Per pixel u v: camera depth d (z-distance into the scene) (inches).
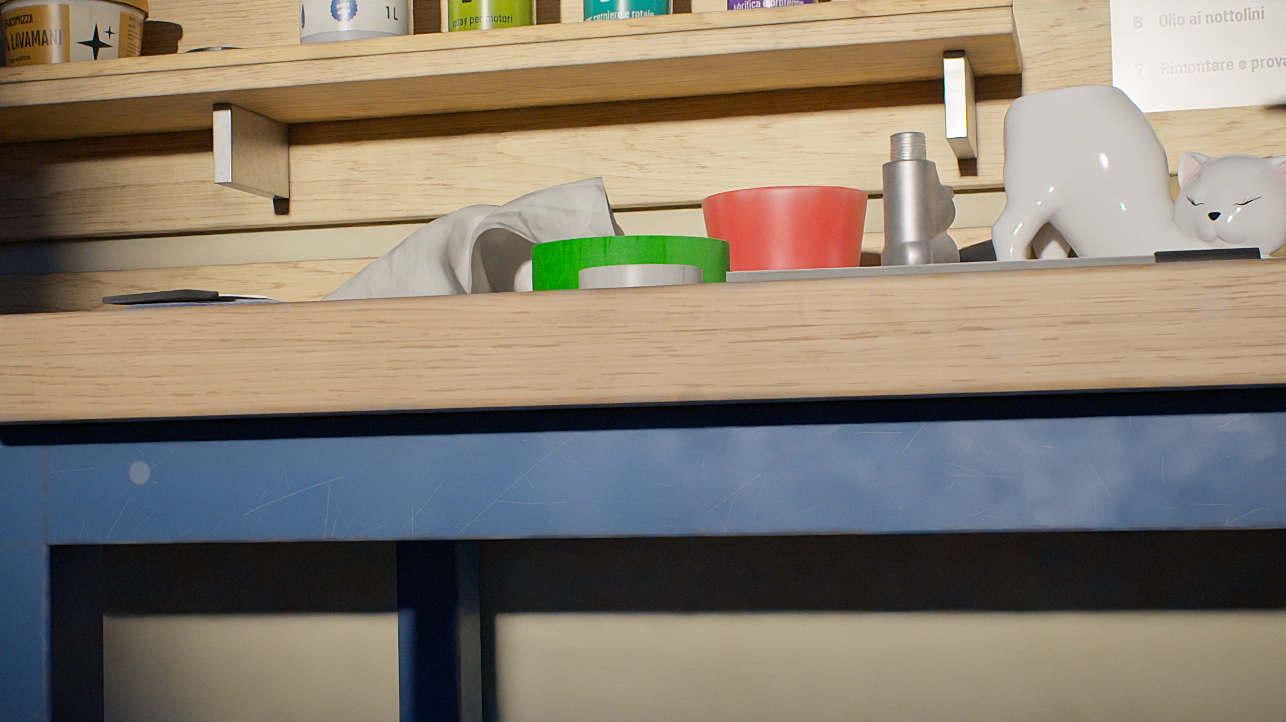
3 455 33.11
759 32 48.99
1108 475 28.70
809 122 54.45
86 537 32.67
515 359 28.09
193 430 32.28
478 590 55.50
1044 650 53.18
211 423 32.21
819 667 54.64
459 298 28.36
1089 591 52.96
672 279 30.86
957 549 53.86
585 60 50.06
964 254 42.39
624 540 56.15
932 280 26.71
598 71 51.10
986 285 26.52
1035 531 28.95
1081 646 52.94
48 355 29.91
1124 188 32.86
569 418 30.73
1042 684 53.15
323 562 58.36
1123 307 26.07
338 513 31.60
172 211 59.06
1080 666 52.93
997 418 29.12
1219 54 51.84
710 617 55.45
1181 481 28.45
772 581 55.06
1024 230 33.42
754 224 45.46
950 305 26.62
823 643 54.64
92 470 32.69
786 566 54.99
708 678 55.39
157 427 32.44
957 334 26.58
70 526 32.75
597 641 56.22
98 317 29.74
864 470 29.57
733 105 55.00
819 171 54.33
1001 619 53.49
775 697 54.90
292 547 58.62
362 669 57.92
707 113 55.17
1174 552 52.46
